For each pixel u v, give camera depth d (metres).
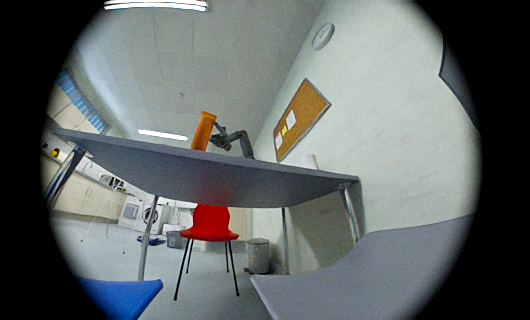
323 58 0.715
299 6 0.658
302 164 0.662
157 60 0.989
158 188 0.437
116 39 0.524
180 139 2.558
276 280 0.136
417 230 0.130
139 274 0.309
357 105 0.465
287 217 0.966
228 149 0.630
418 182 0.198
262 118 2.206
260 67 1.350
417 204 0.188
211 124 0.395
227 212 1.167
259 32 0.940
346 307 0.056
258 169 0.265
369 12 0.259
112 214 1.394
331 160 0.625
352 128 0.498
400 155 0.268
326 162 0.662
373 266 0.118
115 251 0.542
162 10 0.512
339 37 0.520
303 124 0.940
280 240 0.981
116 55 0.680
